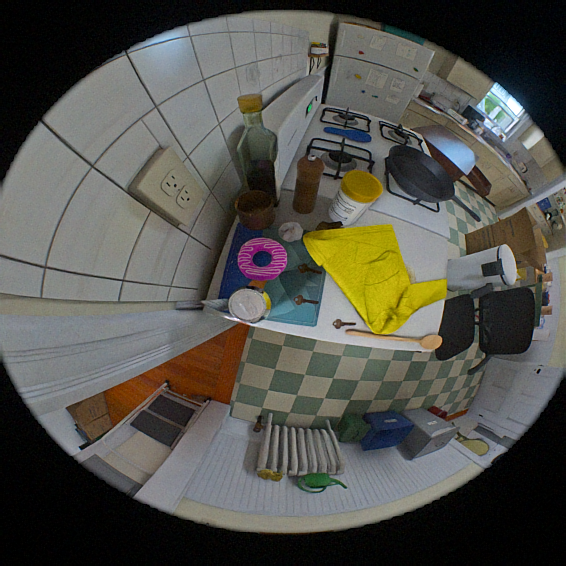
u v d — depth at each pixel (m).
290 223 0.360
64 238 0.071
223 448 0.667
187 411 0.863
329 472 0.448
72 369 0.066
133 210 0.148
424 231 0.403
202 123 0.174
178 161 0.162
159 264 0.226
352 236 0.395
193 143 0.187
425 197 0.371
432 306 0.367
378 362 1.175
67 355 0.066
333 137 0.493
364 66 0.460
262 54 0.120
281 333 1.224
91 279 0.113
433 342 0.344
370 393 1.122
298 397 1.127
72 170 0.052
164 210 0.183
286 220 0.404
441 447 0.436
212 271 0.437
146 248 0.191
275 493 0.279
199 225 0.305
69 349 0.070
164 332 0.249
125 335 0.159
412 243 0.396
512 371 0.607
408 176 0.409
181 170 0.176
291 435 0.828
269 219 0.346
